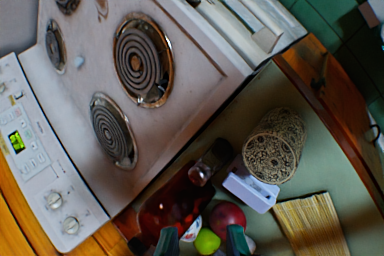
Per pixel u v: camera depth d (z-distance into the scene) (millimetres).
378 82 822
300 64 467
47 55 761
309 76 457
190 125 416
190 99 400
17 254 487
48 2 613
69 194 600
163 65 441
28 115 644
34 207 535
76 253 608
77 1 497
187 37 352
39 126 647
